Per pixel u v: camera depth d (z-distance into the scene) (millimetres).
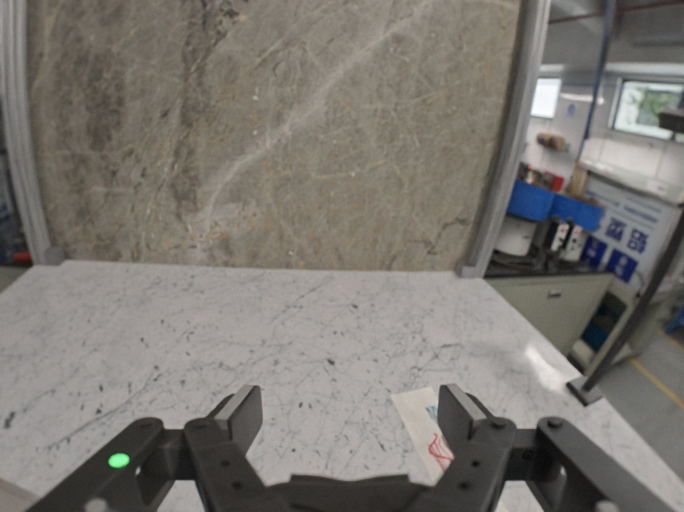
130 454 58
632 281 1194
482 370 453
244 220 610
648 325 1446
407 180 646
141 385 328
